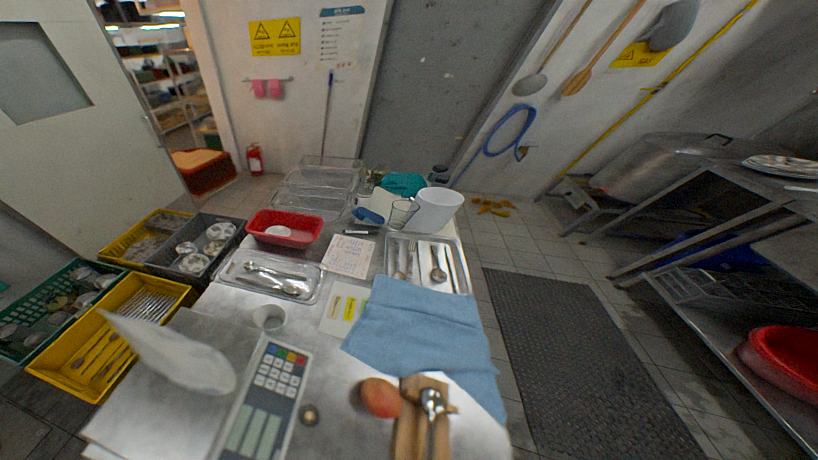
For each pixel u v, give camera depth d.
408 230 0.942
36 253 1.265
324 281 0.777
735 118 1.488
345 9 1.625
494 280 1.587
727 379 1.107
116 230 1.611
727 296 1.135
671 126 1.602
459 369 0.544
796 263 0.935
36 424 1.125
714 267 1.347
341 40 1.763
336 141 2.410
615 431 0.994
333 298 0.721
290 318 0.684
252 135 2.653
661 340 1.251
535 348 1.251
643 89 1.465
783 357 1.002
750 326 1.117
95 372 1.009
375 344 0.611
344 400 0.526
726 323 1.134
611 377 1.132
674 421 1.001
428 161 2.392
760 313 1.114
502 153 2.041
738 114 1.472
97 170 1.399
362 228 0.969
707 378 1.114
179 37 6.262
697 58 1.353
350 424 0.494
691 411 1.028
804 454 0.913
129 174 1.595
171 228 1.722
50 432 1.107
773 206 1.006
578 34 1.412
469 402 0.510
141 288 1.339
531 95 1.689
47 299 1.175
